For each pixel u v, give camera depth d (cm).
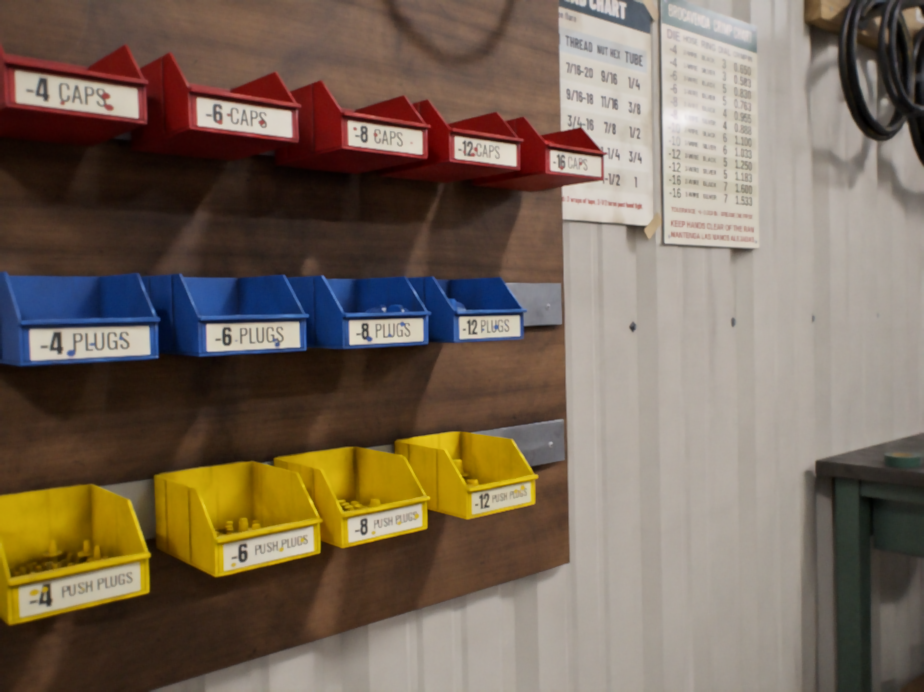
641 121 145.8
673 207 151.7
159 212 91.0
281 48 100.0
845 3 184.9
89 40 86.2
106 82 73.0
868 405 202.8
